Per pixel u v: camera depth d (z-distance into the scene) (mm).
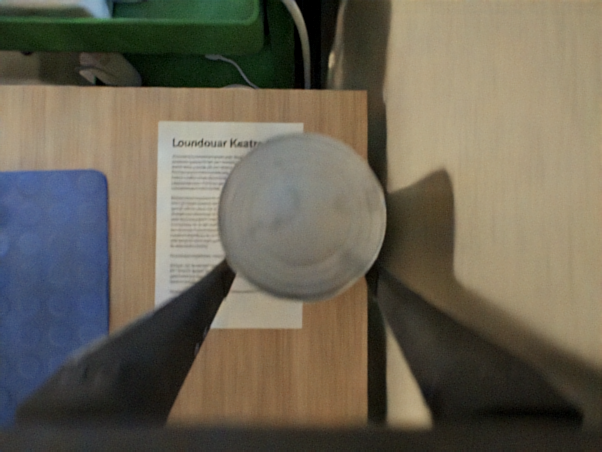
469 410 51
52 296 202
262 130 210
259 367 206
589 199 67
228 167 209
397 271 196
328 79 644
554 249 77
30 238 203
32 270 202
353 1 358
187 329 76
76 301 202
